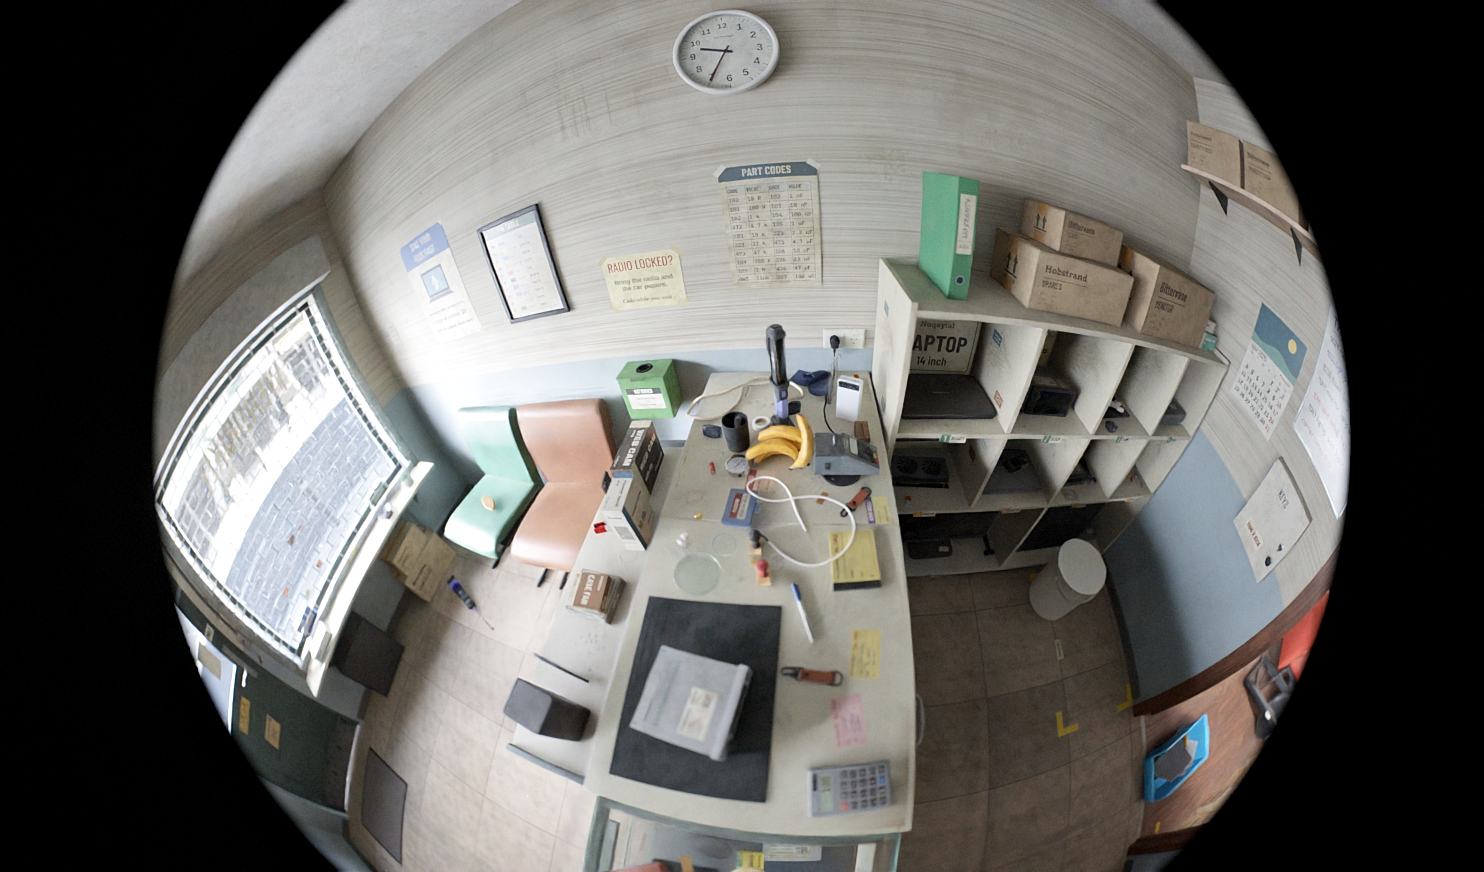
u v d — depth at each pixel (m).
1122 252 0.644
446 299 1.277
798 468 1.017
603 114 0.783
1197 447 0.743
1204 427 0.696
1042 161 0.677
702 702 0.539
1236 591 0.367
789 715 0.551
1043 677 1.094
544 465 1.697
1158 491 1.001
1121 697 0.821
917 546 1.668
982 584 1.539
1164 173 0.448
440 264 1.149
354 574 1.170
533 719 0.487
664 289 1.217
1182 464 0.841
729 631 0.690
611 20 0.531
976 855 0.552
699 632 0.694
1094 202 0.692
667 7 0.514
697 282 1.191
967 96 0.614
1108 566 1.319
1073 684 1.003
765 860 0.476
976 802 0.764
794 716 0.549
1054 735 0.860
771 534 0.867
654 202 1.001
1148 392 0.826
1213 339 0.548
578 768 0.527
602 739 0.520
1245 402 0.430
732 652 0.656
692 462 1.079
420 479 1.734
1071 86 0.432
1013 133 0.649
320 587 1.009
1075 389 0.968
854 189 0.910
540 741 0.566
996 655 1.253
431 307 1.308
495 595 1.741
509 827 0.727
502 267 1.168
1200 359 0.562
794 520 0.890
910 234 0.975
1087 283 0.642
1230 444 0.531
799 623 0.693
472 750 1.010
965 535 1.548
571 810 0.880
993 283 0.894
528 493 1.722
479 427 1.632
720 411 1.248
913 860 0.631
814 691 0.581
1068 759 0.734
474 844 0.569
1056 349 1.068
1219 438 0.600
